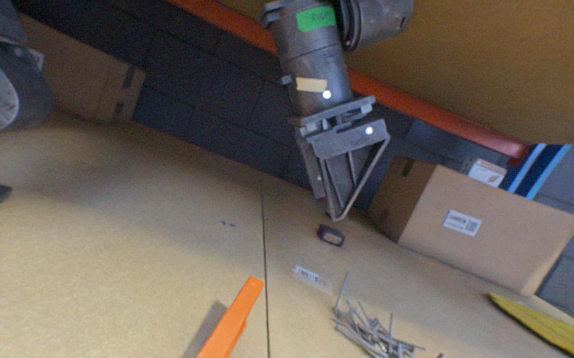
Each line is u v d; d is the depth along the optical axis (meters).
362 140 0.279
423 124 1.437
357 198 1.472
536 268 0.963
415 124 1.433
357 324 0.369
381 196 1.149
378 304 0.460
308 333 0.321
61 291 0.255
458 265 0.952
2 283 0.252
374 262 0.655
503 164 1.506
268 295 0.358
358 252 0.677
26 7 1.232
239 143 1.374
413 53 0.809
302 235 0.628
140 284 0.291
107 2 1.245
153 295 0.283
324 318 0.361
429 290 0.628
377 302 0.466
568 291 1.643
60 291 0.255
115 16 1.249
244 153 1.384
